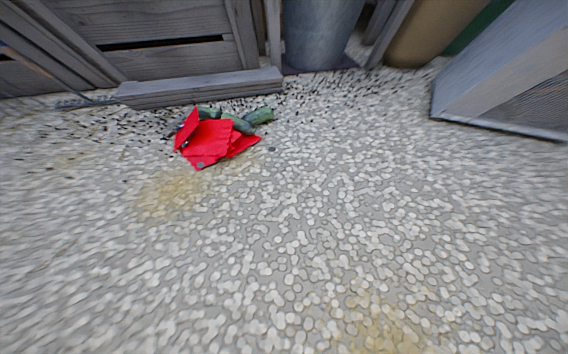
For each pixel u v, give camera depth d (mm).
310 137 442
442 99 450
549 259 275
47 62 478
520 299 247
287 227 309
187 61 565
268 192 351
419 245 290
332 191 350
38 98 567
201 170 383
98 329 236
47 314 246
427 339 224
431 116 459
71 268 278
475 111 403
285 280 264
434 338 224
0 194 359
